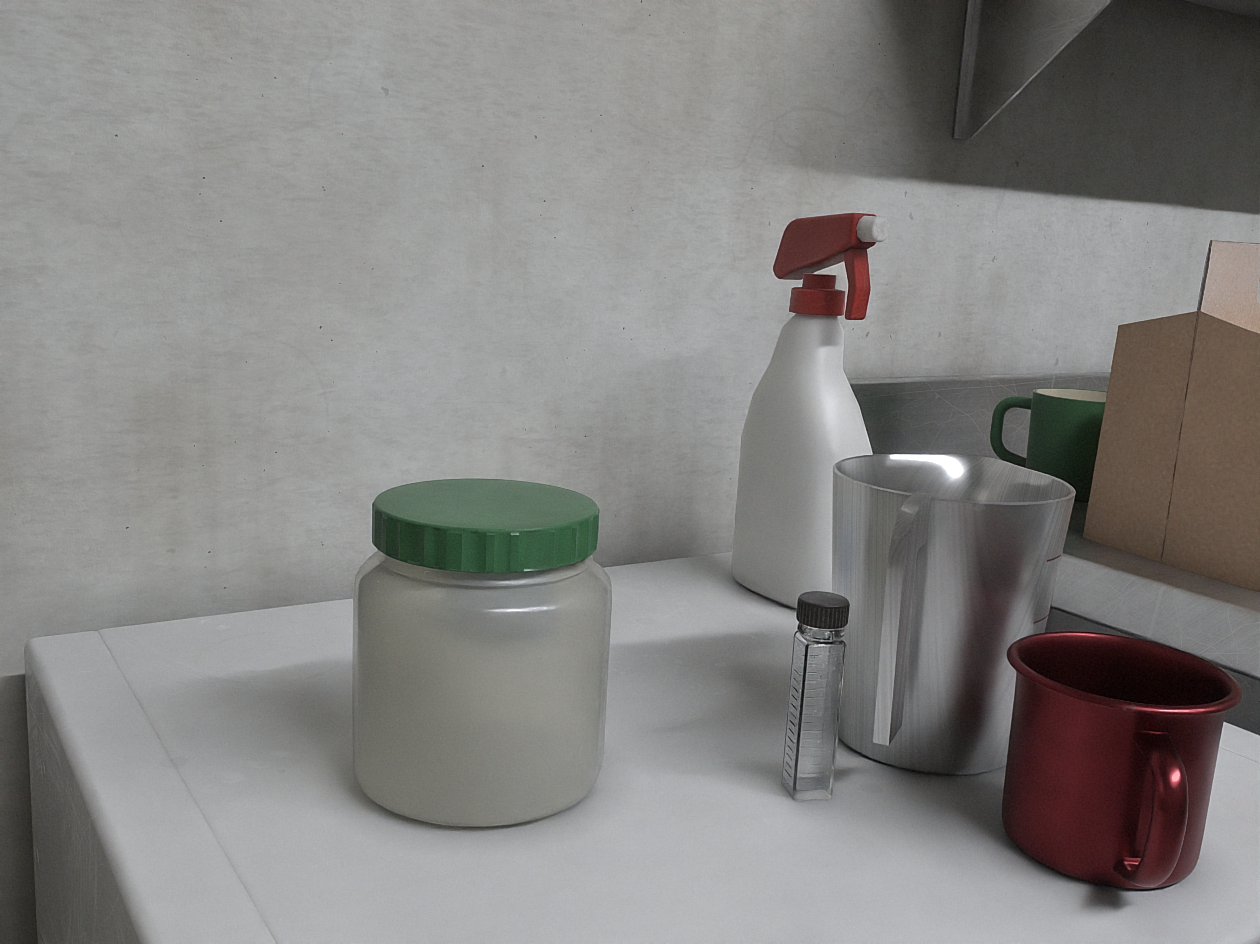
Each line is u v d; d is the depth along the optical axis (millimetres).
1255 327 778
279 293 750
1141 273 1211
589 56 833
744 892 457
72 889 559
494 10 789
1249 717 709
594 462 901
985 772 573
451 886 449
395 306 792
